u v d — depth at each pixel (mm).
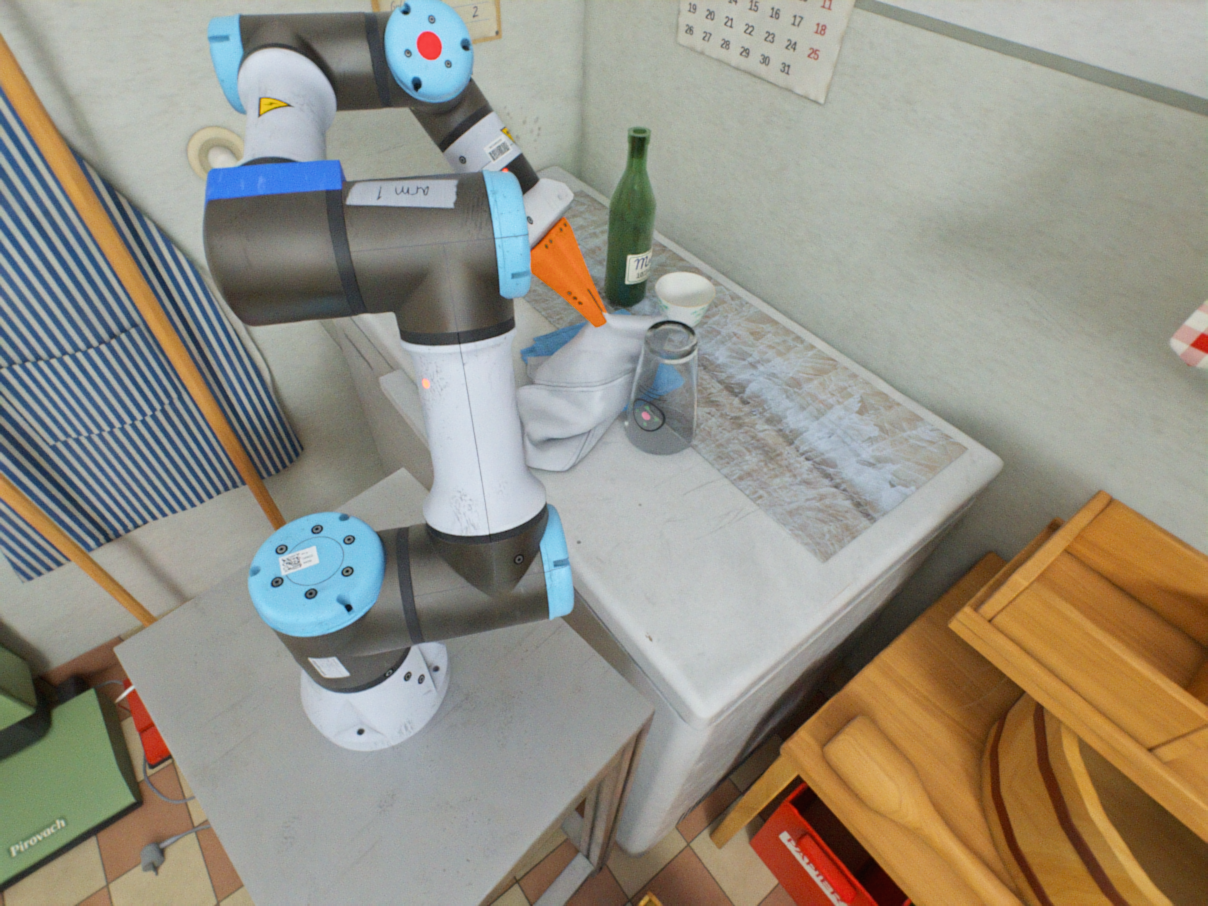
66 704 1291
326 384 1314
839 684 1445
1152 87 602
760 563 666
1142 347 701
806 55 852
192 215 972
